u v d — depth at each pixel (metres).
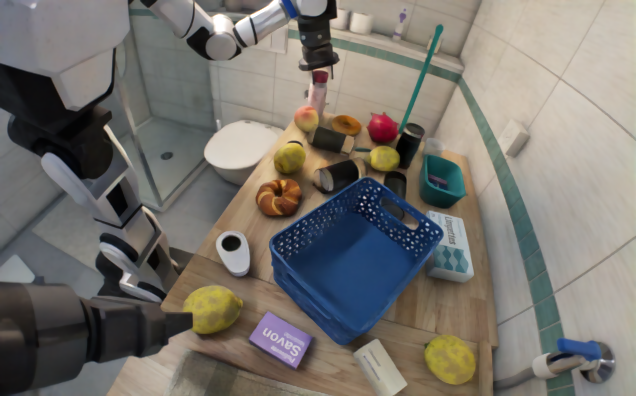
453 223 0.588
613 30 0.297
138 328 0.213
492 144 0.719
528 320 0.381
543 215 0.430
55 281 1.125
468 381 0.350
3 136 1.027
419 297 0.489
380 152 0.704
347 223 0.589
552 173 0.431
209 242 0.509
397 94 1.358
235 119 1.782
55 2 0.230
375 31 1.327
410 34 1.282
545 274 0.380
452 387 0.370
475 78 0.972
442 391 0.365
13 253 1.153
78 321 0.160
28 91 0.282
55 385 0.801
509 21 0.725
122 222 0.684
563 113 0.424
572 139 0.389
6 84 0.262
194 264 0.470
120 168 0.629
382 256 0.540
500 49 0.773
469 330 0.448
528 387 0.315
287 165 0.640
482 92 0.874
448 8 1.128
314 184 0.672
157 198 1.484
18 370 0.096
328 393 0.352
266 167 0.691
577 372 0.246
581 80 0.378
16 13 0.195
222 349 0.375
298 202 0.621
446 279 0.518
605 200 0.292
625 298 0.220
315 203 0.626
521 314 0.404
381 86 1.354
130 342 0.201
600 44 0.329
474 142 0.857
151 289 0.935
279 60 1.407
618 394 0.180
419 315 0.462
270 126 1.723
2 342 0.093
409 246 0.544
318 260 0.512
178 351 0.359
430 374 0.385
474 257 0.577
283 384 0.346
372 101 1.429
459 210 0.686
